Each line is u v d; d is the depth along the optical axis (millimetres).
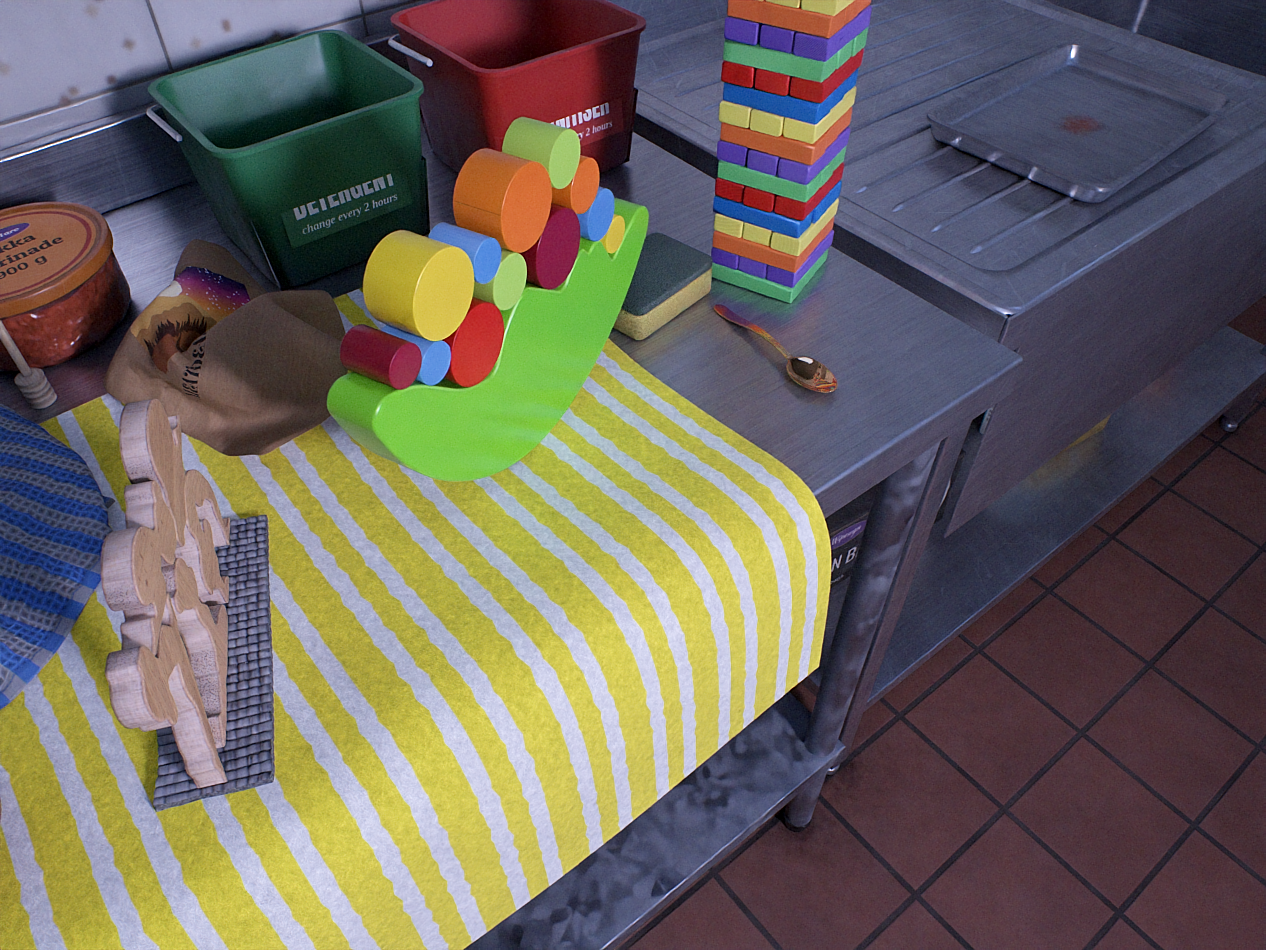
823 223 739
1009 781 1419
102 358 716
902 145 946
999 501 1541
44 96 789
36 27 756
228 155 660
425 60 793
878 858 1342
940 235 832
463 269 485
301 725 496
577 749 539
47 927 421
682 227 833
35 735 494
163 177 877
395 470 626
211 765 457
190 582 479
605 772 569
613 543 573
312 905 465
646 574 558
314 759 481
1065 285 771
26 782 475
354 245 779
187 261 678
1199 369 1767
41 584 545
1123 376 1068
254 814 462
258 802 467
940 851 1348
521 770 516
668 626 557
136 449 459
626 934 1053
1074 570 1692
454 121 838
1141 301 947
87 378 700
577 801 565
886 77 1057
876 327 731
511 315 546
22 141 799
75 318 694
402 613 544
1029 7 1205
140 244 825
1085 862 1332
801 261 731
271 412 649
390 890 493
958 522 998
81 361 714
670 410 664
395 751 484
